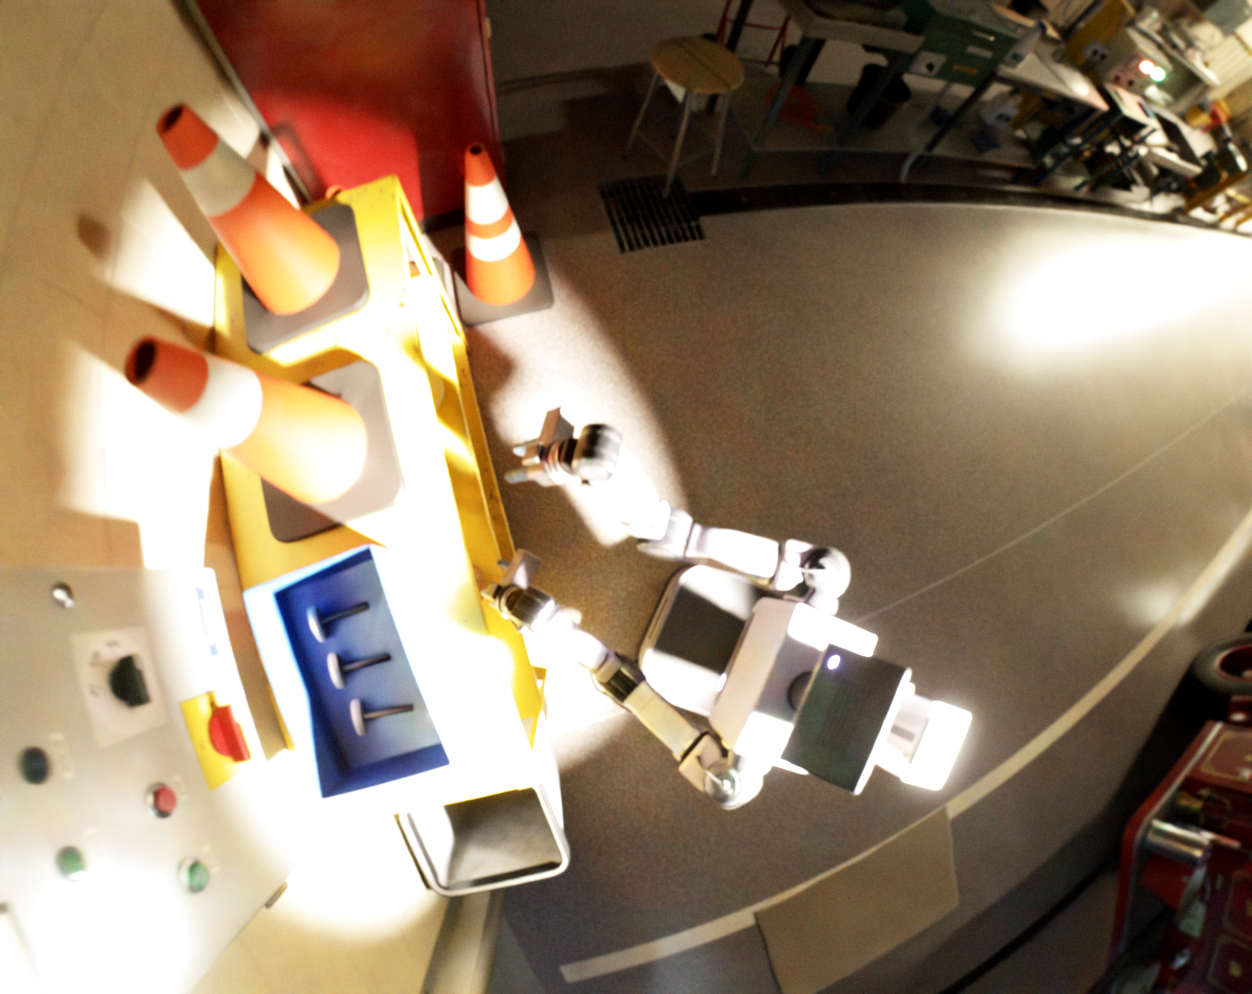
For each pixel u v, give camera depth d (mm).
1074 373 2200
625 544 1748
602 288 1869
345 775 683
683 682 1454
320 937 536
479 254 1516
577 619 1692
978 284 2161
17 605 206
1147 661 2048
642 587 1736
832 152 1946
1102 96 1914
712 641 1482
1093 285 2364
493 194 1287
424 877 980
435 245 1809
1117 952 1281
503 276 1634
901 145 1964
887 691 618
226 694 450
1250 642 1811
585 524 1740
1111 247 2492
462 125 1332
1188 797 1319
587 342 1831
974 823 1771
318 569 676
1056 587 1987
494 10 2050
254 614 630
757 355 1913
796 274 1995
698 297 1916
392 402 809
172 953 209
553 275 1852
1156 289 2550
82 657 261
